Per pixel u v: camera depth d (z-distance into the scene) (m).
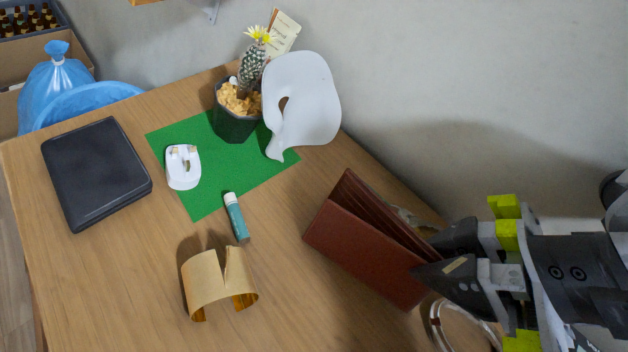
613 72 0.316
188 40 0.875
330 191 0.443
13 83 1.578
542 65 0.353
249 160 0.459
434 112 0.442
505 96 0.381
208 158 0.450
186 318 0.308
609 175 0.305
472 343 0.332
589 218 0.344
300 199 0.426
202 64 0.842
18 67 1.554
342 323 0.326
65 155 0.398
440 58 0.426
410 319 0.339
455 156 0.431
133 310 0.306
